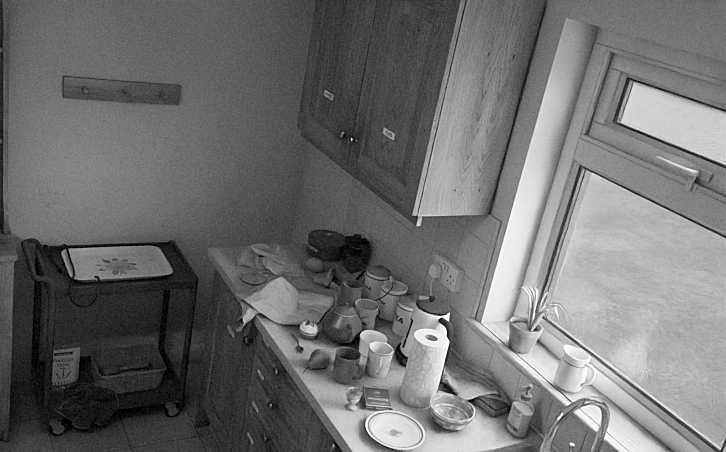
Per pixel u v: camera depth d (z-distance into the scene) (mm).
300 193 3959
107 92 3317
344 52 2845
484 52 2345
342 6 2848
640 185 2265
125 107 3394
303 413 2579
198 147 3623
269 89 3666
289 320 2818
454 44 2285
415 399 2447
